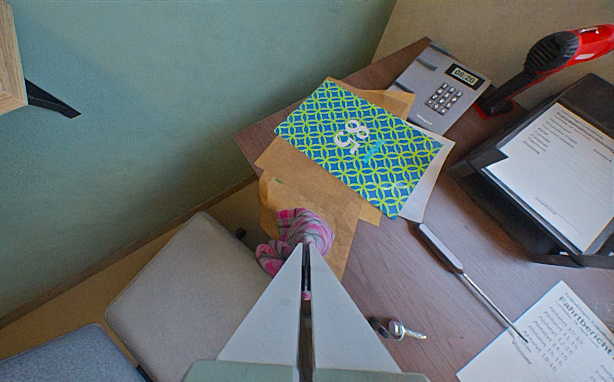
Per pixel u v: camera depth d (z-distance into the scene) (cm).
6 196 47.5
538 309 35.5
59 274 87.2
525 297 36.2
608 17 38.0
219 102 60.6
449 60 49.9
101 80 39.7
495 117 52.0
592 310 35.5
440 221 41.5
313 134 49.0
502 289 36.7
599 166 39.0
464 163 40.0
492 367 32.3
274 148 47.7
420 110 49.3
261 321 6.7
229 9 42.3
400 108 49.4
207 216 71.3
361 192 43.2
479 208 42.6
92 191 60.7
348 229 40.6
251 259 65.3
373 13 66.9
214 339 56.8
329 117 51.1
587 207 35.8
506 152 40.1
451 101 47.8
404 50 61.8
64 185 53.8
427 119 48.5
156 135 57.5
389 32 76.3
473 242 39.9
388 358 5.3
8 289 75.9
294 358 5.3
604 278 37.5
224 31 45.2
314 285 8.8
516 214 41.7
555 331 34.2
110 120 46.9
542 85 49.8
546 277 37.5
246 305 60.1
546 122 43.0
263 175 45.1
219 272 63.2
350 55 78.2
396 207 42.3
